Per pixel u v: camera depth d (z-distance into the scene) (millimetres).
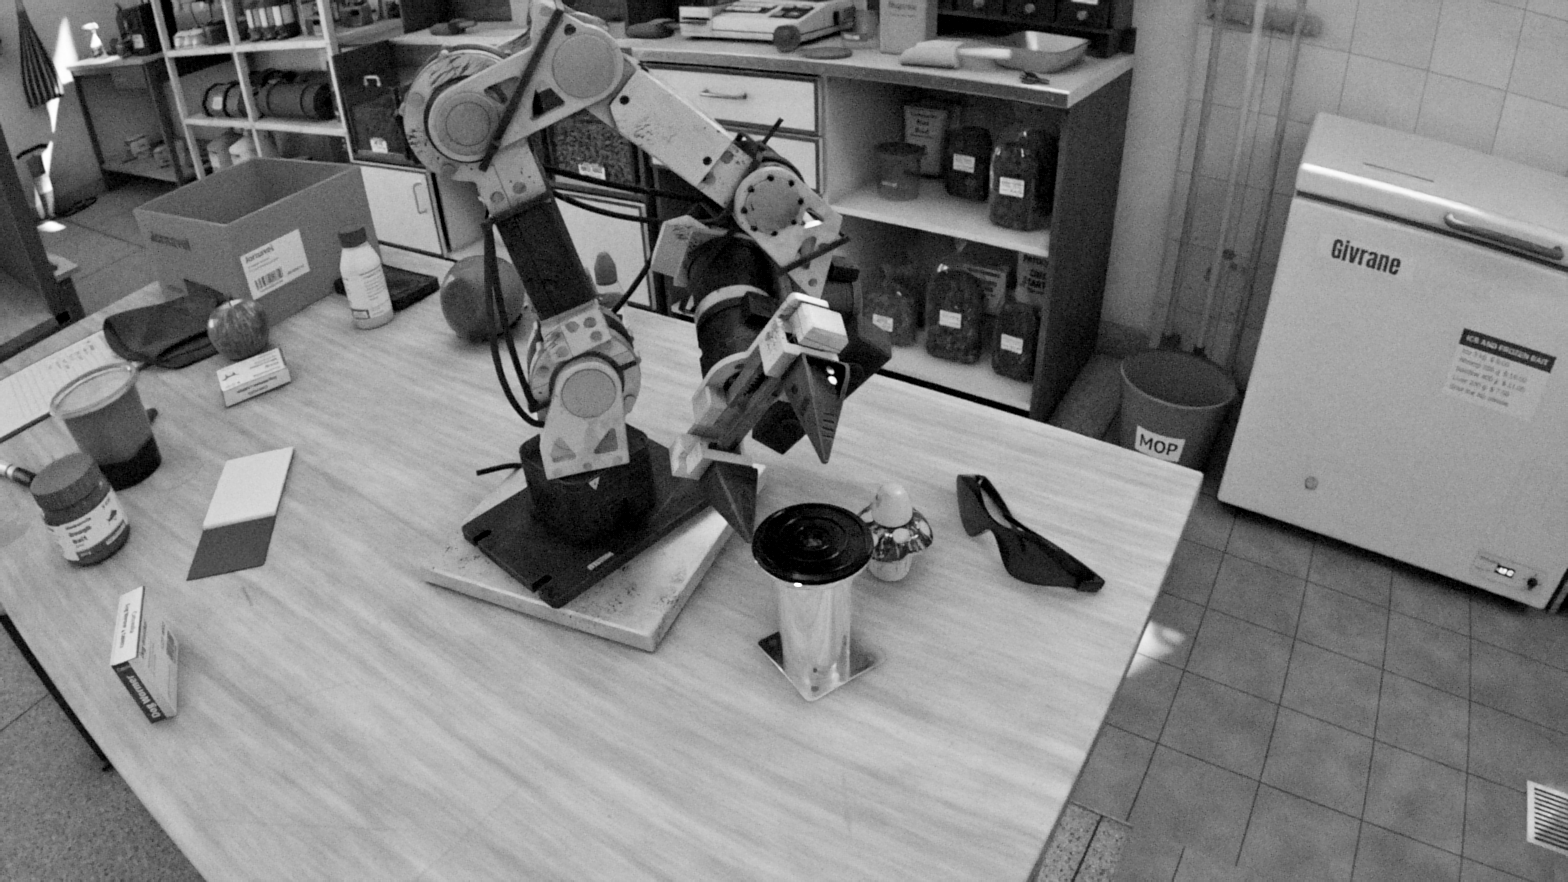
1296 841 1364
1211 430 2045
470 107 481
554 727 570
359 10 3326
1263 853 1354
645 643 617
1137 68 2215
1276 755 1510
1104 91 2018
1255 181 2189
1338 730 1541
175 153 4238
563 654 622
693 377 920
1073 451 801
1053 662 604
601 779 538
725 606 658
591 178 600
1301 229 1620
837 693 590
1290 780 1464
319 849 490
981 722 567
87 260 3958
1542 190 1553
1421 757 1470
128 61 3965
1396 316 1593
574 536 671
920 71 1917
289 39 3376
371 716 575
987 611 646
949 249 2795
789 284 634
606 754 553
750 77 2172
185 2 4471
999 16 2136
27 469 832
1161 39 2138
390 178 3166
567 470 642
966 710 575
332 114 3557
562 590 634
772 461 800
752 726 570
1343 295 1636
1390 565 1895
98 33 4664
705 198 633
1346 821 1383
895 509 639
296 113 3576
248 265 1018
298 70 4192
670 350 968
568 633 638
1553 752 1434
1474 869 1270
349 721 571
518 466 769
